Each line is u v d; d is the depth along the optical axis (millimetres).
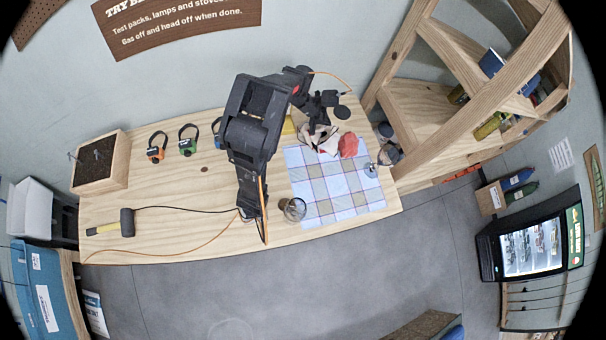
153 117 718
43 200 589
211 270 1277
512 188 1410
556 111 564
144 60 460
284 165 720
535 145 999
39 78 201
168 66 527
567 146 509
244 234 616
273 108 270
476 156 1116
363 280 1373
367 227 1537
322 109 612
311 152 751
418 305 1306
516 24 340
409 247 1507
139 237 551
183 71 573
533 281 834
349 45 638
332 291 1322
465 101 877
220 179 673
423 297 1337
